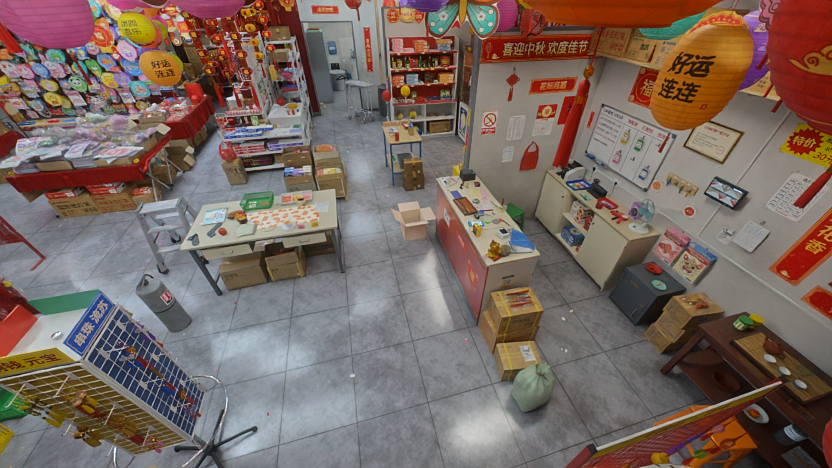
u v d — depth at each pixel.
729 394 2.479
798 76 0.398
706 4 0.191
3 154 5.114
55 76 5.384
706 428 1.465
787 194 2.183
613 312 3.357
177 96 7.211
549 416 2.537
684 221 2.910
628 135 3.305
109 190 4.508
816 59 0.371
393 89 6.583
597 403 2.620
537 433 2.439
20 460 2.266
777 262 2.295
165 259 3.923
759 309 2.450
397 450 2.340
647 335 3.104
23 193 4.247
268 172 5.756
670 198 3.006
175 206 3.547
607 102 3.543
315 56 8.399
